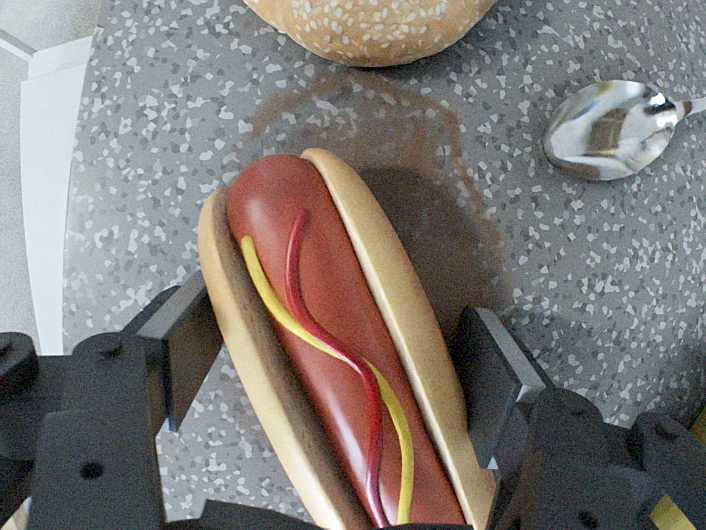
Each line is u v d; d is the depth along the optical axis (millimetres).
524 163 110
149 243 107
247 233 79
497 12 105
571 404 61
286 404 84
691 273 117
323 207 80
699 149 112
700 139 112
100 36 99
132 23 100
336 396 82
